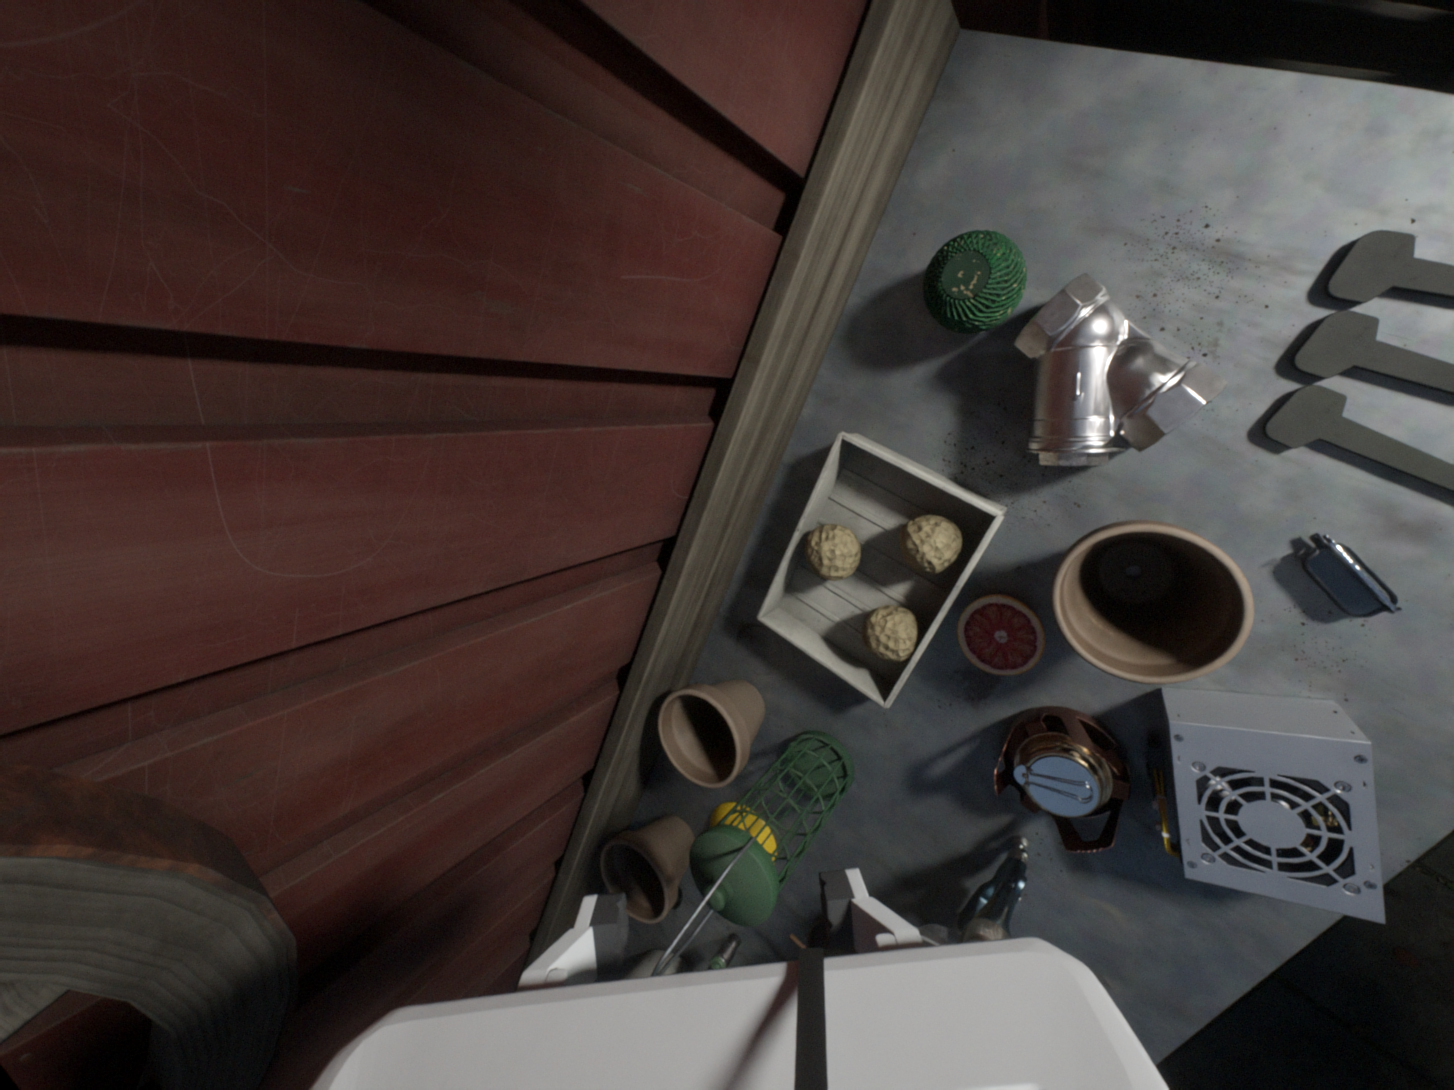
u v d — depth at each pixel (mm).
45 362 200
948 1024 141
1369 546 405
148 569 237
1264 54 890
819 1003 144
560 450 393
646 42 293
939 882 616
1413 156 368
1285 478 421
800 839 705
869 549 593
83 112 169
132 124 177
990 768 567
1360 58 726
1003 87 472
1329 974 1133
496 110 253
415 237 252
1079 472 487
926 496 555
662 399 485
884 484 575
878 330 557
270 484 256
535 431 367
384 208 237
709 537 584
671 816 806
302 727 336
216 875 256
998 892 511
